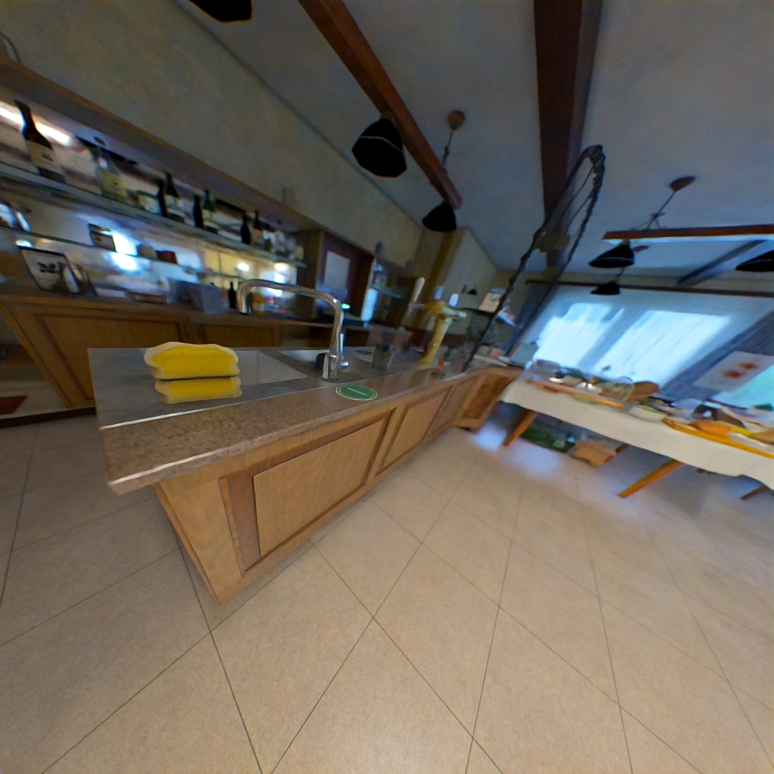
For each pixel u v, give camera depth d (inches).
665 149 48.86
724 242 78.21
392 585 29.43
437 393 39.24
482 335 44.27
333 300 17.98
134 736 16.90
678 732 21.90
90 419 49.30
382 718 19.62
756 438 49.40
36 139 34.50
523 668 24.21
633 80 37.91
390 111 39.41
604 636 28.29
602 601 32.28
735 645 29.99
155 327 48.79
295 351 33.01
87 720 17.16
